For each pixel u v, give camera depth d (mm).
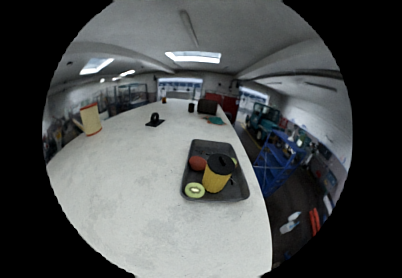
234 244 90
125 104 7554
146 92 6681
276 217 824
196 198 199
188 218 172
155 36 1202
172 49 2171
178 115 978
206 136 615
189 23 806
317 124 1731
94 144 319
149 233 104
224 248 84
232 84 5674
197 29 1065
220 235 124
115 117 763
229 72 4590
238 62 2661
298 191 1169
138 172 280
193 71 5640
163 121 760
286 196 1223
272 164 1218
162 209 183
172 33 1196
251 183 290
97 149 298
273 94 5250
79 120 1771
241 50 1664
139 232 95
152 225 129
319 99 1112
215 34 1194
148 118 809
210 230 141
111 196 151
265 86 5021
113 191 170
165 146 460
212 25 870
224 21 678
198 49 2172
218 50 2052
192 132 645
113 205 128
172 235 117
